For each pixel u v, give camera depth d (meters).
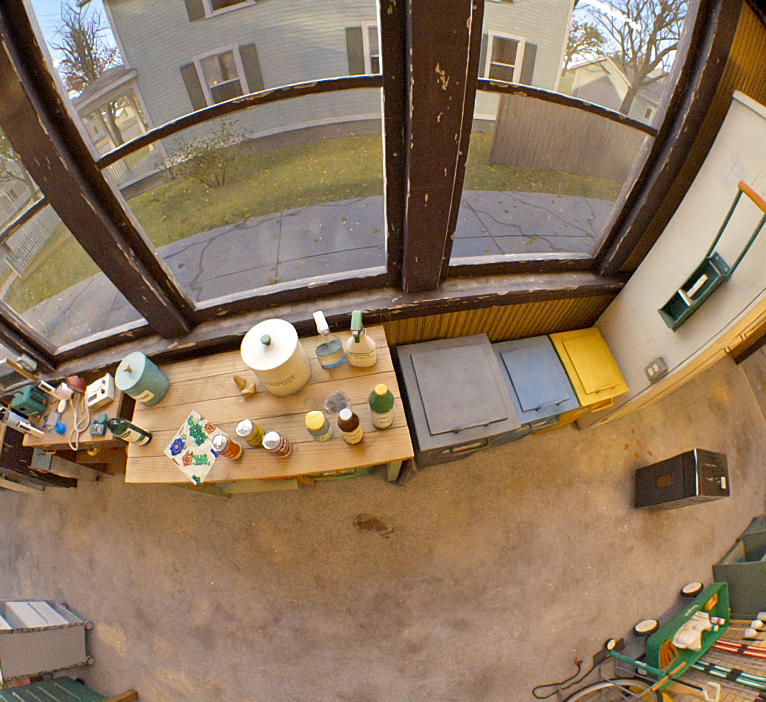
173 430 0.980
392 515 1.545
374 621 1.239
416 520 1.521
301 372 0.984
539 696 0.841
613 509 1.384
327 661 1.114
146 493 1.622
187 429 0.978
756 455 1.220
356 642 1.175
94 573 1.273
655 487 1.193
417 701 0.948
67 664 0.646
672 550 1.125
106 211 0.596
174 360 1.212
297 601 1.308
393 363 1.603
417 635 1.179
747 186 0.291
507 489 1.558
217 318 1.132
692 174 0.606
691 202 0.608
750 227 0.380
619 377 1.198
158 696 0.845
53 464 1.425
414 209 0.800
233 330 1.093
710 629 0.534
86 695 0.569
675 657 0.556
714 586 0.699
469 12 0.313
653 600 0.985
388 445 0.924
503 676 0.971
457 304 1.203
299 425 0.973
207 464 0.911
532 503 1.496
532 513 1.466
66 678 0.616
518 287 1.123
